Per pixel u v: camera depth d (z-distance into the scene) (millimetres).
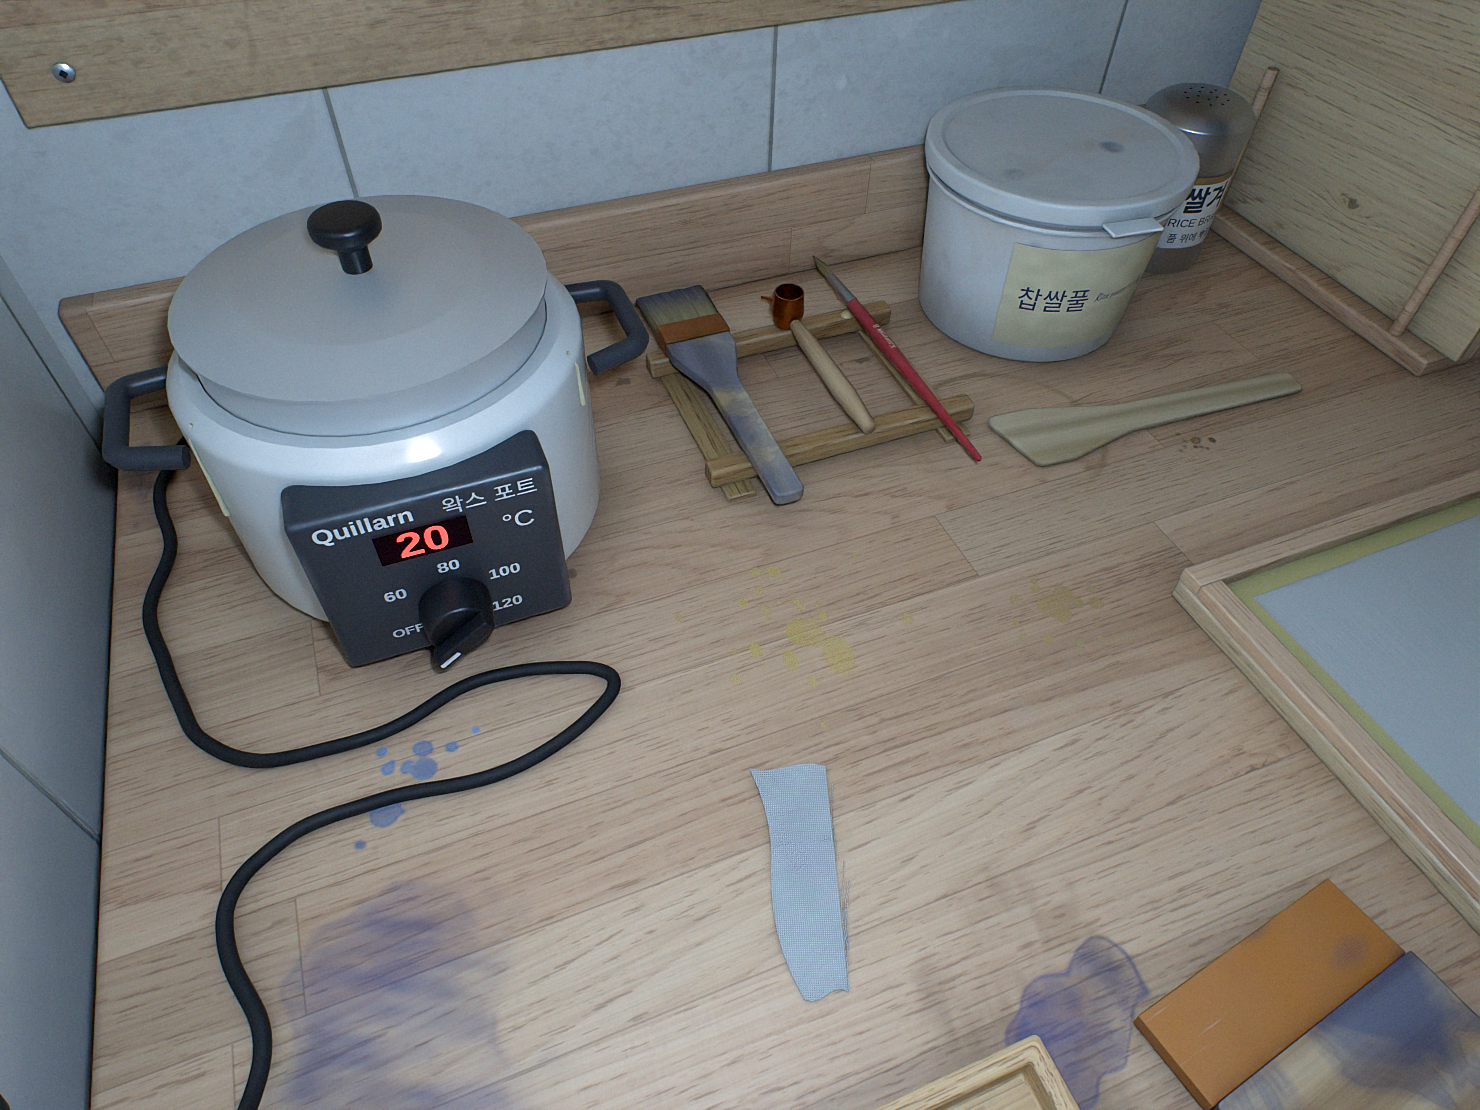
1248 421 557
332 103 492
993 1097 316
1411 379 585
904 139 634
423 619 393
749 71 562
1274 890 369
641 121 559
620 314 454
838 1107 318
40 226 481
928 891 367
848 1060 328
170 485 510
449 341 369
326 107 492
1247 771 404
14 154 456
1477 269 550
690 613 457
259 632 446
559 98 532
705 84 558
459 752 405
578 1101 318
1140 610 461
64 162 466
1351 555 470
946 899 365
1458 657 430
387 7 455
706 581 470
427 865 372
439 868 371
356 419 360
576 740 410
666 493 511
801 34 558
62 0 409
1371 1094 310
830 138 613
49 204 476
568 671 429
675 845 379
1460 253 556
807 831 382
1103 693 429
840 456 532
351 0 448
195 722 408
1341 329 619
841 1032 333
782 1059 328
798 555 482
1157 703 426
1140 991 344
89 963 385
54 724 413
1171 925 360
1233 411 562
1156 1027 327
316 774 397
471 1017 335
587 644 444
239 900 362
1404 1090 311
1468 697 415
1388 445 544
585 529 471
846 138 617
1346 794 397
